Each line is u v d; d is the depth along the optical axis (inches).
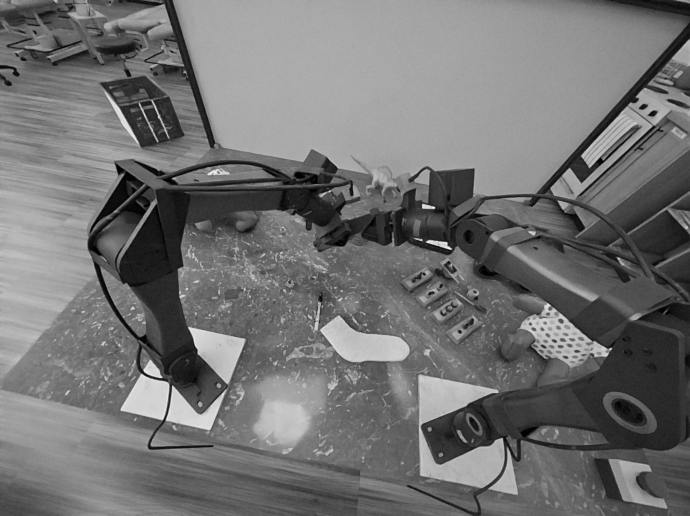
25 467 38.60
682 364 7.65
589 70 27.80
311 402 21.90
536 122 32.77
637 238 73.45
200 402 20.72
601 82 28.42
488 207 40.72
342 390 22.69
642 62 26.49
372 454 20.09
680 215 62.61
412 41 28.55
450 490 41.91
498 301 29.99
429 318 27.81
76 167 81.66
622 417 9.27
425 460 19.78
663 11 23.44
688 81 73.77
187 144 95.09
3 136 88.17
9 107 99.92
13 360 47.17
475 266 30.86
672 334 7.61
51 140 89.17
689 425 7.98
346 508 39.45
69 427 42.11
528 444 21.45
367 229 22.53
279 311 26.67
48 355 22.10
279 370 23.21
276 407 21.43
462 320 27.36
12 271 57.93
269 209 16.71
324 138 39.50
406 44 28.86
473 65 29.30
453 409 22.15
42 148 86.01
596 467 20.86
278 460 42.24
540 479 20.06
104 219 11.04
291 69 32.79
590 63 27.33
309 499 39.69
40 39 118.33
